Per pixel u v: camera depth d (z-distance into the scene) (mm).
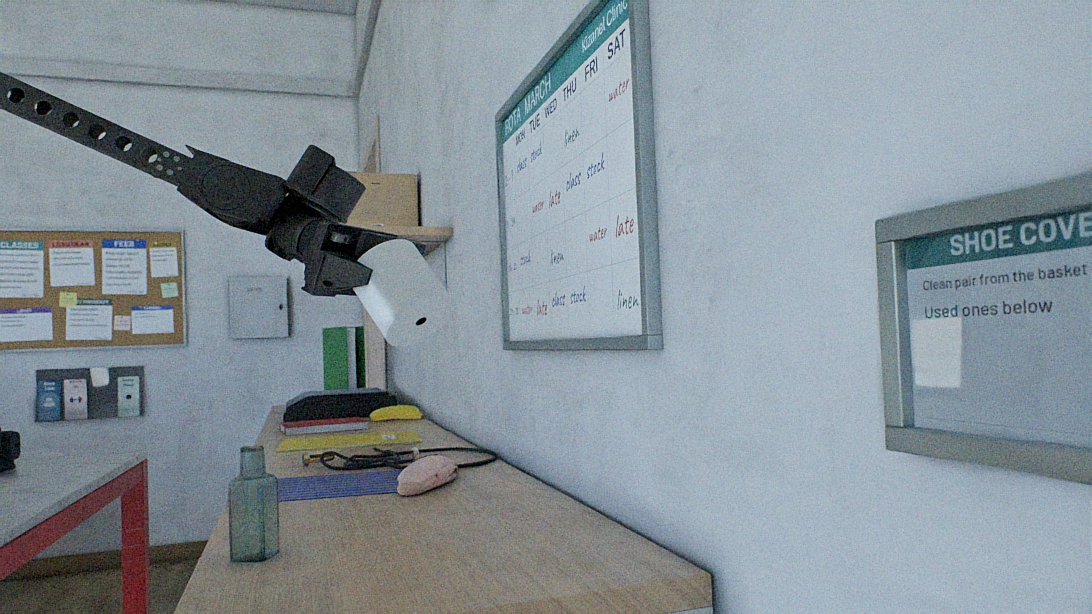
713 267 720
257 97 4368
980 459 420
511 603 648
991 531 435
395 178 2349
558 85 1101
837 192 552
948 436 440
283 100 4412
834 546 565
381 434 1882
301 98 4445
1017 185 414
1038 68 400
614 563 751
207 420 4214
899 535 503
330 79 4502
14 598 3578
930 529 478
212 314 4244
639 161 826
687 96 758
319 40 4491
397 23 2793
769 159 630
